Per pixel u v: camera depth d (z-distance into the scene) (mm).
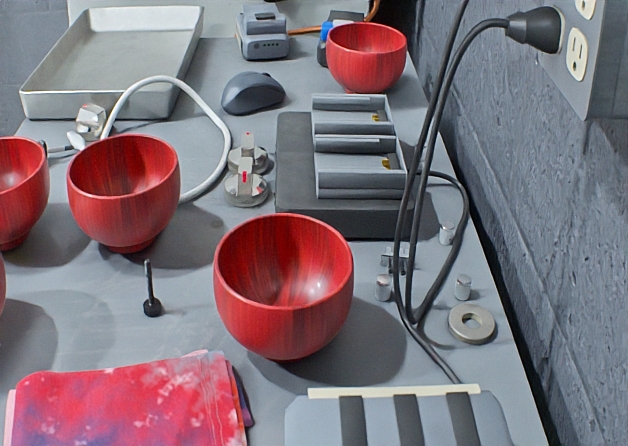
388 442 355
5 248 672
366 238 712
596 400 520
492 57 819
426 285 655
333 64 943
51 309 609
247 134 815
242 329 523
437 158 849
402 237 707
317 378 558
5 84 2056
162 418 492
